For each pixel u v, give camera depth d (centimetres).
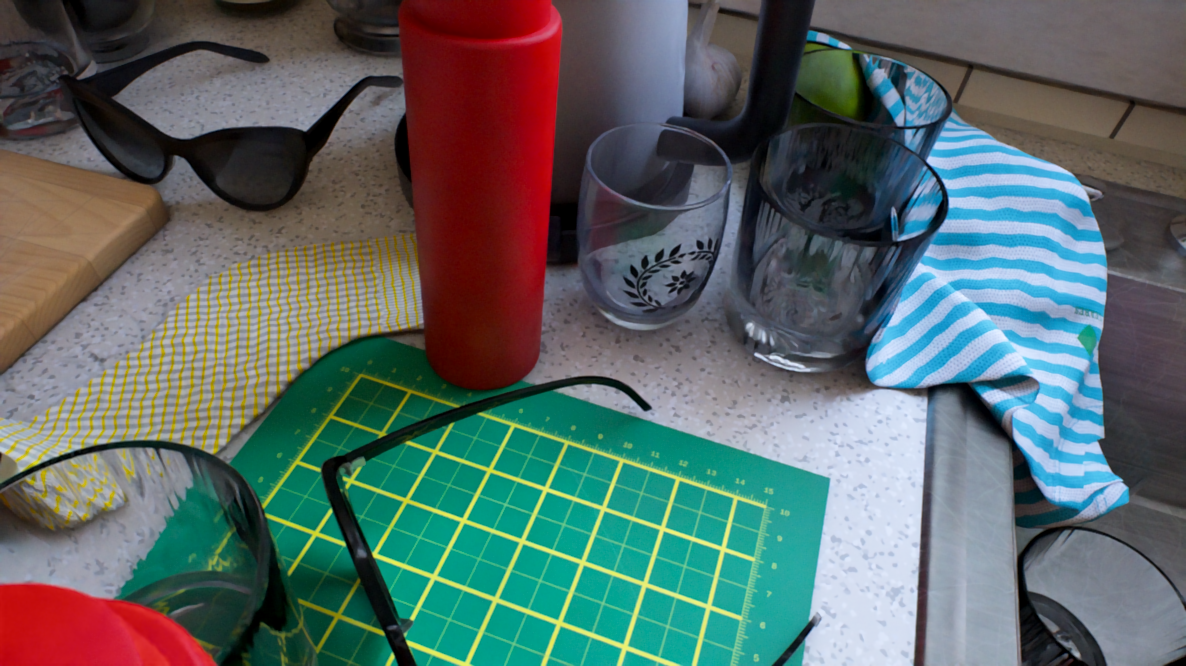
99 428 31.8
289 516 30.1
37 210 38.8
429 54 24.5
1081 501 39.6
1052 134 54.6
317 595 28.1
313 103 50.5
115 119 40.9
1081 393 42.9
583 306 39.6
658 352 37.9
